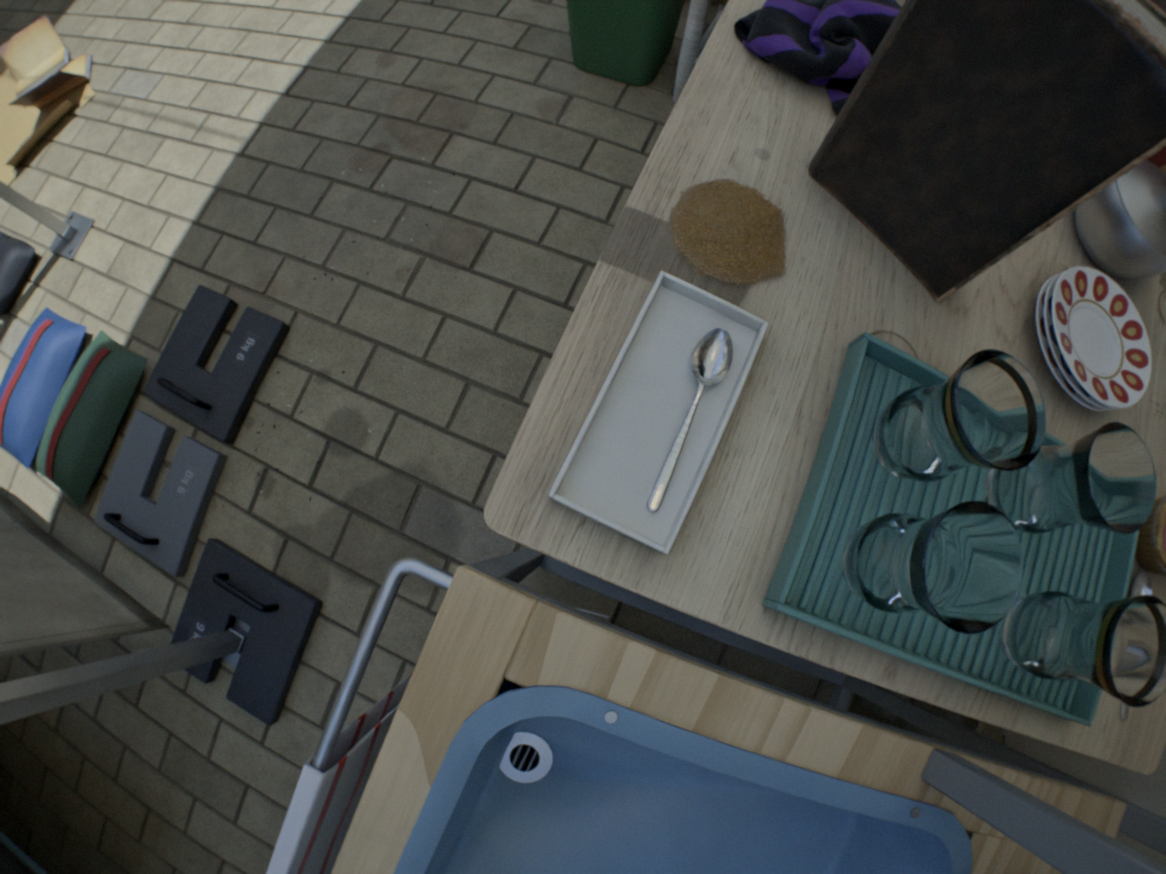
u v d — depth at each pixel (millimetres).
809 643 279
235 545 897
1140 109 139
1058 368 293
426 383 946
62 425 844
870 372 302
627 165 1024
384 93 1065
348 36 1104
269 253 996
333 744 313
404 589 887
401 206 1010
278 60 1096
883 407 295
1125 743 261
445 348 957
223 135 1057
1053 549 279
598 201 1008
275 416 938
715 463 297
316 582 888
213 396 912
